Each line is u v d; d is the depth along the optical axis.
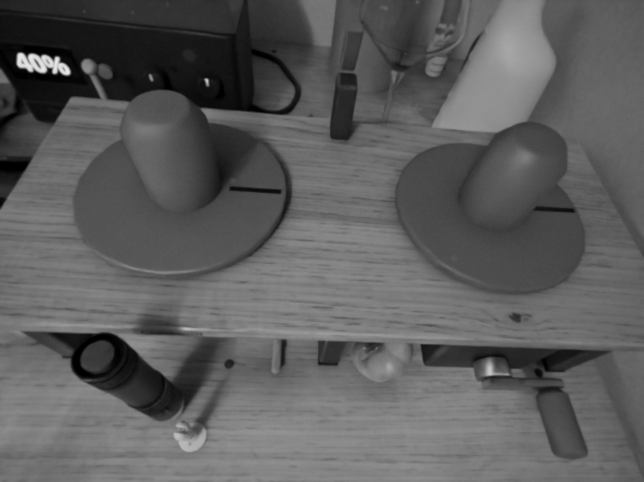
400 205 0.260
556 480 0.273
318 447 0.269
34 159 0.262
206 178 0.227
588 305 0.241
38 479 0.243
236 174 0.260
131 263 0.214
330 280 0.232
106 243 0.219
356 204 0.269
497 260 0.241
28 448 0.252
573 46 0.406
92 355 0.166
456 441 0.280
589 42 0.384
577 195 0.298
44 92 0.378
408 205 0.260
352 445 0.272
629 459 0.286
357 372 0.301
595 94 0.372
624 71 0.340
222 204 0.244
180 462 0.255
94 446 0.256
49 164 0.261
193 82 0.368
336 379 0.296
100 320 0.204
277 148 0.293
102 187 0.242
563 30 0.423
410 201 0.262
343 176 0.283
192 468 0.254
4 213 0.235
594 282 0.252
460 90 0.396
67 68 0.355
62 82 0.368
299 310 0.219
